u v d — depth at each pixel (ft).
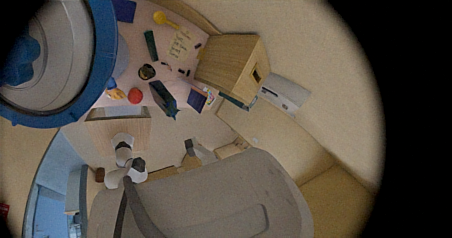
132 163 0.340
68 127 2.166
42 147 1.026
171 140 6.904
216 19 0.488
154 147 6.440
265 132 4.269
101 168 4.716
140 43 0.630
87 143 3.203
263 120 4.257
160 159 8.172
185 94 1.496
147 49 0.717
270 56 0.654
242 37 0.533
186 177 0.201
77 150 3.004
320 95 0.460
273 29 0.283
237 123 5.744
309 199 1.587
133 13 0.340
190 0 0.304
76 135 2.601
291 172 3.106
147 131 2.255
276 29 0.264
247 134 5.261
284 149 3.441
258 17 0.257
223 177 0.173
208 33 0.773
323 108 0.558
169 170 9.920
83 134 2.820
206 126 8.046
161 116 4.789
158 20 0.499
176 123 5.819
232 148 17.049
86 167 3.752
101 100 0.843
